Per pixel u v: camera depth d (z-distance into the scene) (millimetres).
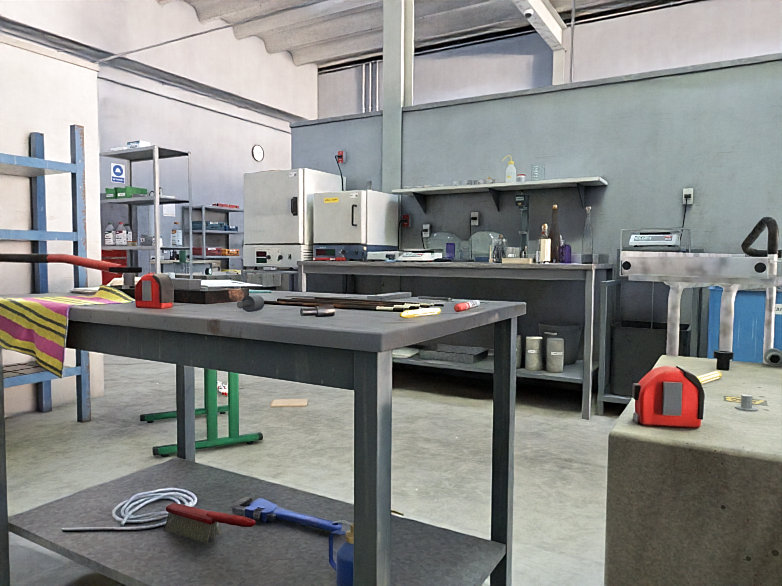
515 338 1429
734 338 2924
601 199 3832
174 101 8447
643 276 1356
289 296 1573
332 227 4250
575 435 2963
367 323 951
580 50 8815
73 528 1478
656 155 3653
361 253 4144
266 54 10072
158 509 1609
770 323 1817
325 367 927
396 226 4531
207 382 2671
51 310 1251
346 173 4849
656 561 681
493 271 3497
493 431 1433
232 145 9461
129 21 7774
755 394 896
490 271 3506
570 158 3920
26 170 3001
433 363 3749
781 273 3351
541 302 4067
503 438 1421
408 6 4670
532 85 9210
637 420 728
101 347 1225
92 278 3619
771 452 626
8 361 3211
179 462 1977
